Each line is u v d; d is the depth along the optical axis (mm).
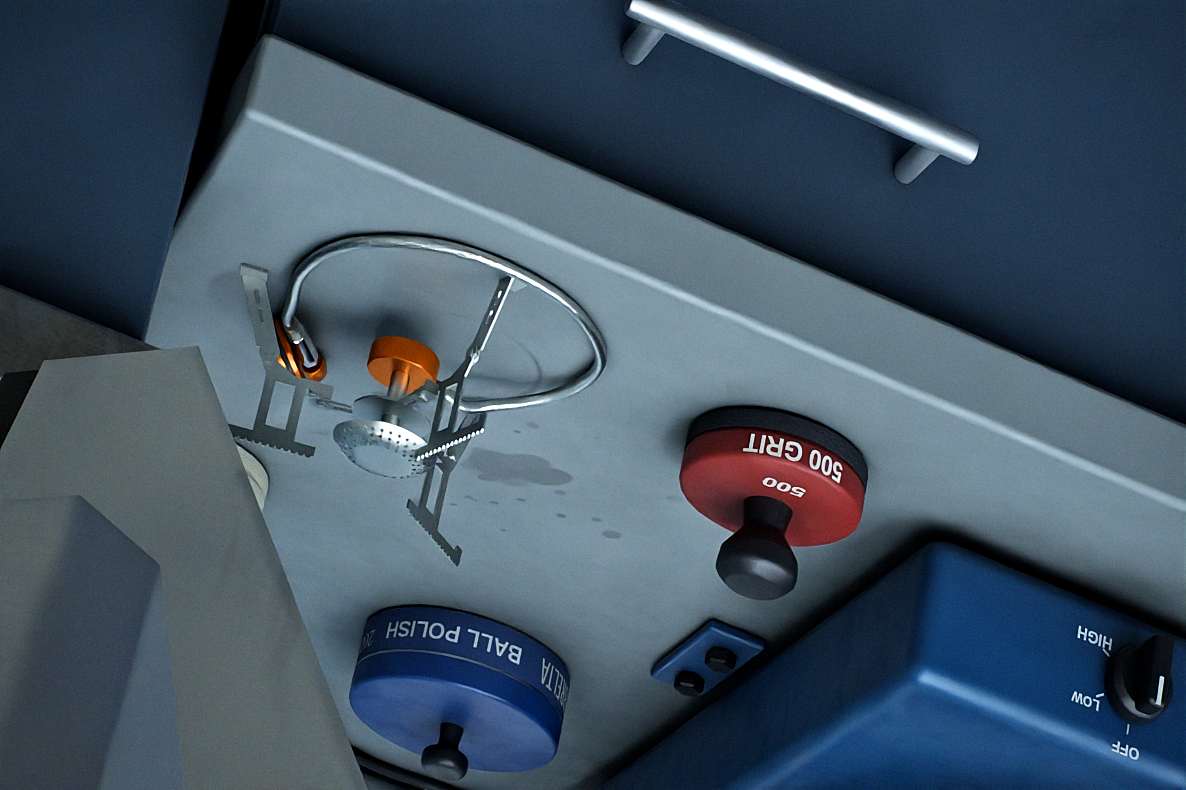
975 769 1592
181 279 1526
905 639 1539
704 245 1446
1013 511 1533
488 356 1522
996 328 1512
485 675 1759
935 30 1544
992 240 1524
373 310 1509
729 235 1452
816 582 1644
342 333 1535
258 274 1502
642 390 1516
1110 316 1535
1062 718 1544
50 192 1396
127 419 147
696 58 1496
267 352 1494
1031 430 1477
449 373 1545
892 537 1583
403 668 1764
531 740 1795
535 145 1457
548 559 1692
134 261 1400
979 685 1534
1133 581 1565
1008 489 1516
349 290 1499
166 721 73
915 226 1512
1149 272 1548
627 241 1434
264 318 1500
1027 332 1517
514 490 1634
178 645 122
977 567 1549
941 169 1525
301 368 1538
